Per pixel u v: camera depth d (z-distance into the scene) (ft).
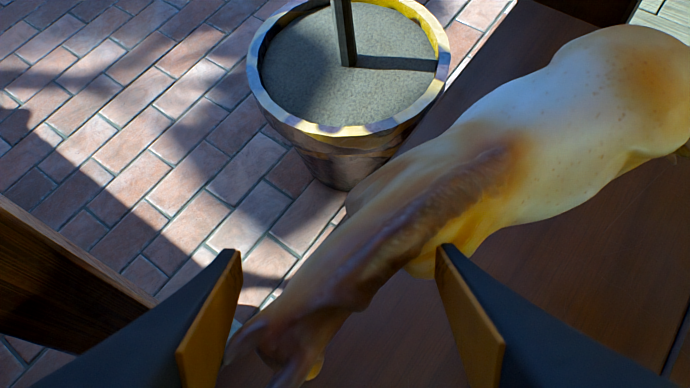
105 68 5.041
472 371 0.304
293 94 3.267
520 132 0.473
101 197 4.267
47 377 0.221
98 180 4.357
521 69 1.287
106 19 5.414
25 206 4.268
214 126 4.580
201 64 4.978
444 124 1.214
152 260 3.947
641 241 1.034
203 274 0.346
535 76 0.509
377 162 3.551
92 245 4.048
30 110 4.813
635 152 0.482
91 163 4.451
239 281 0.398
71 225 4.147
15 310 1.506
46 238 1.482
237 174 4.296
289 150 4.407
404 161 0.483
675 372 0.904
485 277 0.333
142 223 4.113
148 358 0.236
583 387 0.208
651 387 0.207
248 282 3.799
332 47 3.464
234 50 5.047
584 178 0.491
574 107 0.475
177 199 4.207
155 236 4.061
